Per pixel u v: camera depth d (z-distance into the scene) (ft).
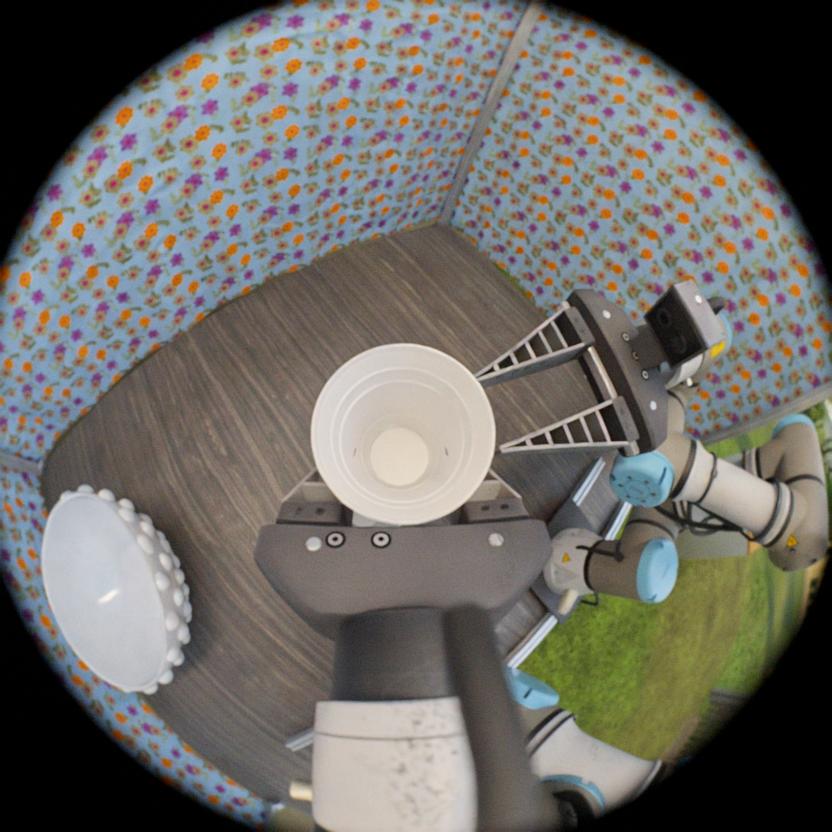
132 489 1.057
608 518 1.658
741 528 0.459
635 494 0.655
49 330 0.557
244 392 1.397
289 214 1.289
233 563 1.113
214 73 0.318
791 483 0.315
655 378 0.490
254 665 0.945
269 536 0.324
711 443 1.305
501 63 0.789
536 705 0.558
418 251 2.040
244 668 0.922
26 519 0.521
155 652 0.682
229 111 0.540
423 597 0.266
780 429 0.443
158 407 1.236
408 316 1.791
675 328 0.372
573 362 2.030
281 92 0.582
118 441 1.101
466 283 2.026
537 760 0.369
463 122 1.283
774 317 0.616
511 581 0.282
